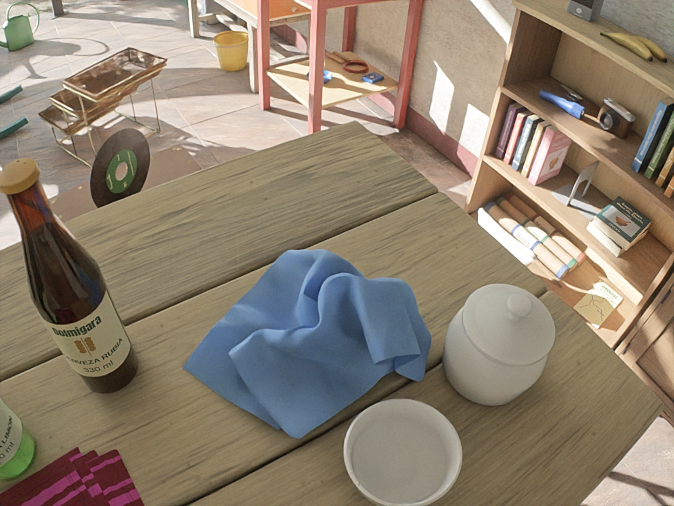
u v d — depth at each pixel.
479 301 0.411
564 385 0.443
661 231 1.509
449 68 2.136
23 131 2.451
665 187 1.255
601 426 0.412
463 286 0.523
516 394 0.401
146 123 2.497
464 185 2.262
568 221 1.556
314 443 0.398
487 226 1.690
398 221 0.586
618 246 1.439
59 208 0.979
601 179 1.668
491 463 0.389
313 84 2.061
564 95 1.576
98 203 0.898
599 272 1.819
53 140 2.385
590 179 1.596
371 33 2.496
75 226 0.554
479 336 0.388
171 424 0.400
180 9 3.738
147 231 0.554
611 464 0.384
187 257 0.531
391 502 0.328
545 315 0.404
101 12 3.777
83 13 3.792
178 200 0.593
